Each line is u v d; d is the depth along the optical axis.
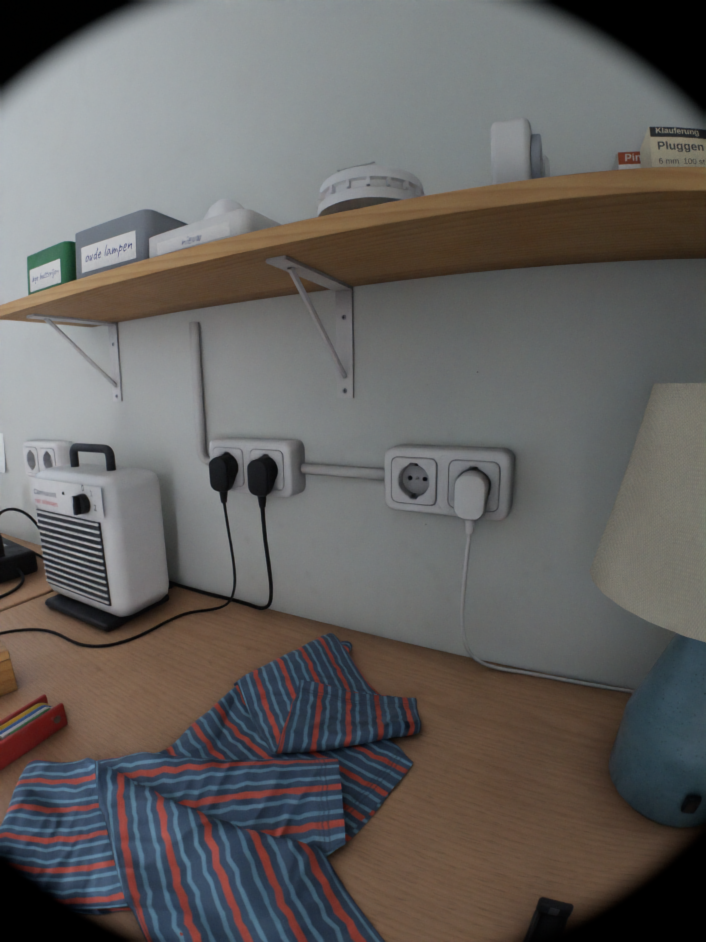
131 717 0.466
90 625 0.664
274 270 0.487
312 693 0.490
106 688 0.514
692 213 0.292
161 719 0.465
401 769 0.397
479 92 0.462
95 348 0.825
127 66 0.689
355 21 0.506
